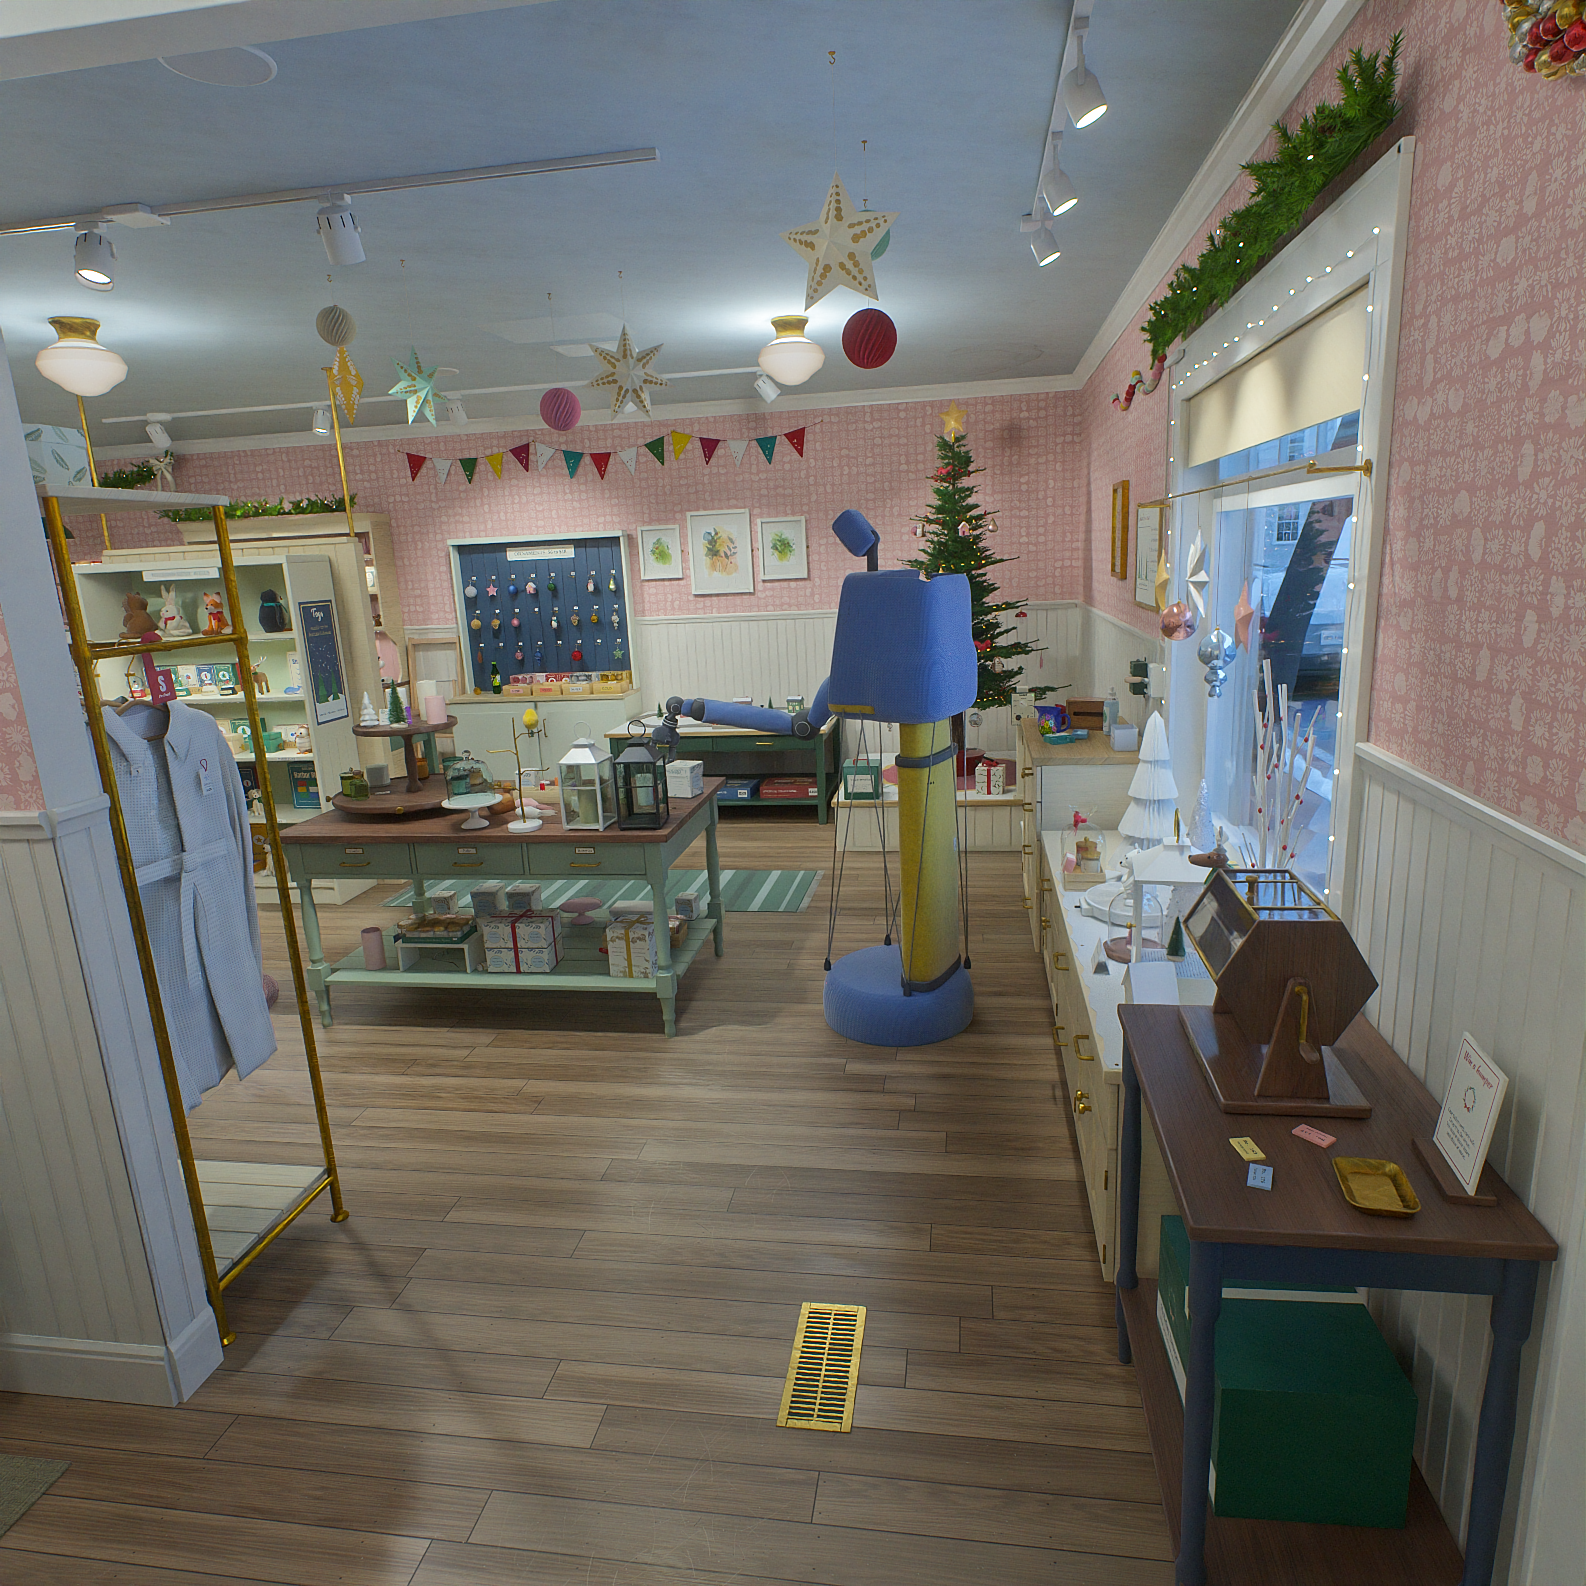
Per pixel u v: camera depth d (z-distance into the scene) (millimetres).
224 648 5553
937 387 6641
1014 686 7063
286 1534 1870
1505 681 1423
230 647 5546
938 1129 3066
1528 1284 1317
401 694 4106
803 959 4396
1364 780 1925
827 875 5520
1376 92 1671
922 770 3412
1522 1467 1393
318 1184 2942
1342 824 1999
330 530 7300
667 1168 2936
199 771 2404
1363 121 1700
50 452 2140
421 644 7668
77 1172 2075
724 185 2888
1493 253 1443
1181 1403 1818
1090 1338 2236
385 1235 2701
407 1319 2393
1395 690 1789
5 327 4052
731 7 1953
